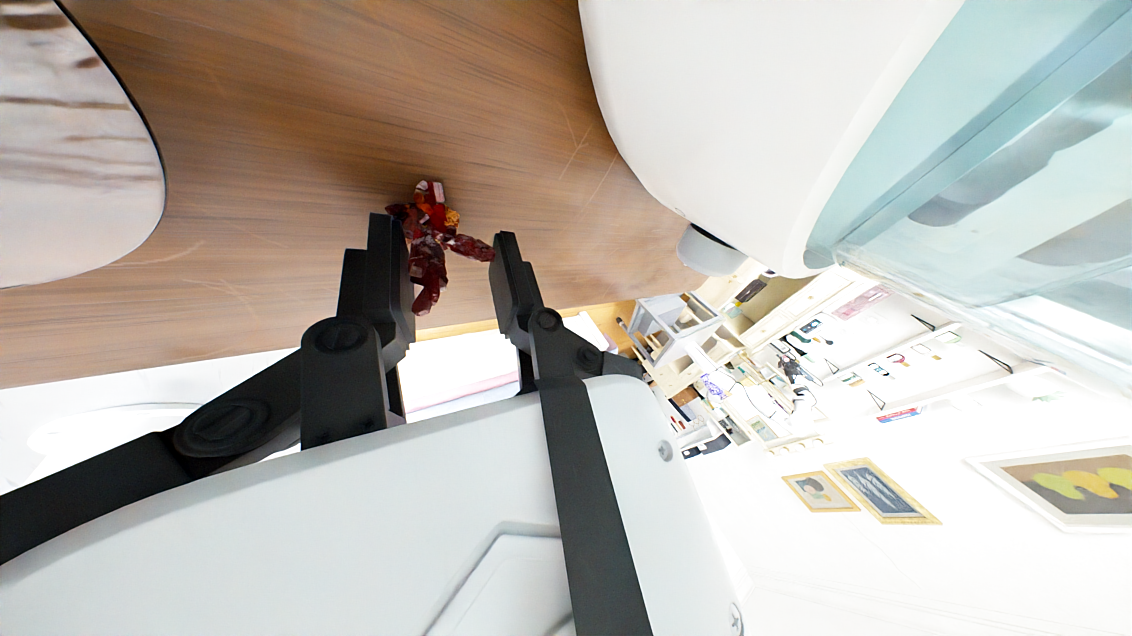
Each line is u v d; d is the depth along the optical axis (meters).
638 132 0.068
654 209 0.150
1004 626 1.201
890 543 1.510
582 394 0.053
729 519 2.527
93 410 0.247
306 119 0.065
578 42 0.077
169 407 0.274
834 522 1.742
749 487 2.267
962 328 1.161
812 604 1.870
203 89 0.055
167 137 0.058
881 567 1.566
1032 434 1.060
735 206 0.057
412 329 0.076
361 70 0.063
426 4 0.060
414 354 1.120
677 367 2.317
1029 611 1.142
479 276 0.131
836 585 1.801
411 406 0.988
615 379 0.062
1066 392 0.984
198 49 0.052
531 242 0.129
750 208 0.053
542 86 0.081
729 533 2.559
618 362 0.092
